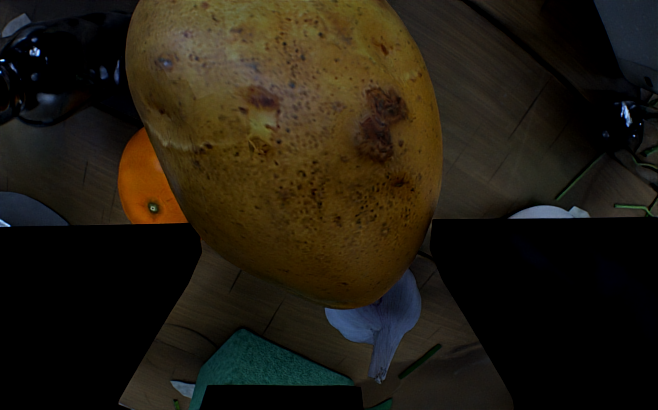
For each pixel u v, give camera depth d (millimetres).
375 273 90
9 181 193
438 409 316
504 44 153
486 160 185
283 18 64
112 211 205
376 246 84
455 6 145
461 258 90
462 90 166
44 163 187
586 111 167
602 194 194
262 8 63
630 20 106
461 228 89
